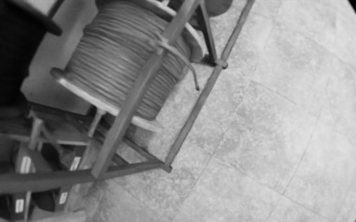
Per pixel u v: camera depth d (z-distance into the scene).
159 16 0.535
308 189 0.727
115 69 0.529
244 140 0.888
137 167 0.721
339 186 0.651
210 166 0.923
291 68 0.849
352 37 0.695
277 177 0.801
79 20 0.739
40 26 0.284
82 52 0.540
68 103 0.941
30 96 0.694
